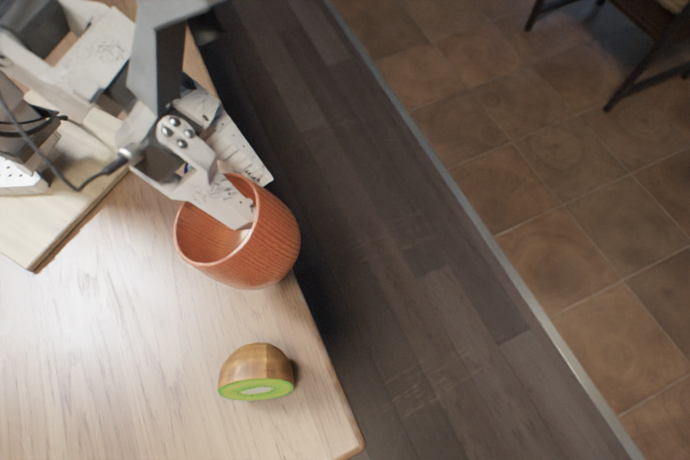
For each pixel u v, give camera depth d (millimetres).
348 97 1659
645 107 1609
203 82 455
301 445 296
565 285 1296
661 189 1444
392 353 1213
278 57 1767
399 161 1517
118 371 320
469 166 1501
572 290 1288
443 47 1776
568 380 1172
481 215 1411
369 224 1403
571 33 1801
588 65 1714
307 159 1528
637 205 1418
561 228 1384
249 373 265
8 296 349
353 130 1584
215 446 296
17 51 189
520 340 1223
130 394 313
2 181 372
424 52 1765
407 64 1735
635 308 1260
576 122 1582
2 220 371
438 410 1143
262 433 299
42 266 361
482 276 1314
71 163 398
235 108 1644
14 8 189
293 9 1904
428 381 1178
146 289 350
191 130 231
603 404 1141
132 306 343
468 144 1545
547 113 1604
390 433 1120
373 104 1641
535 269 1321
